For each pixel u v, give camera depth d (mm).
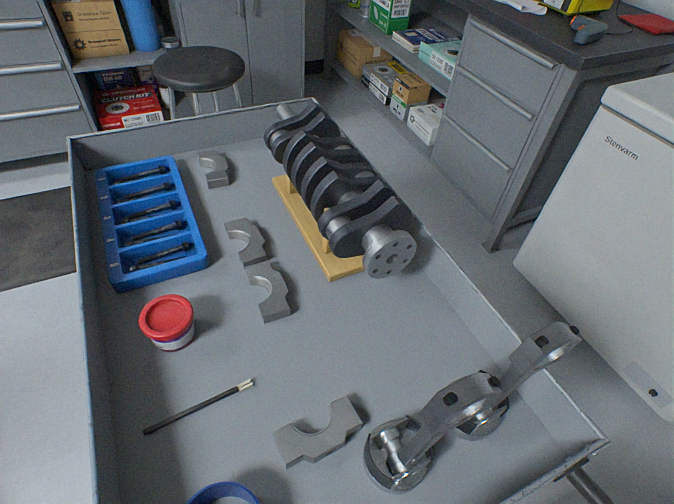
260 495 495
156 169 880
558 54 1290
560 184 1468
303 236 794
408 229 689
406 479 499
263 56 2098
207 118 930
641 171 1206
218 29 1918
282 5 1970
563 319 1668
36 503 1120
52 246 1729
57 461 1191
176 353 614
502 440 559
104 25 1792
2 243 1721
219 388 582
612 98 1219
